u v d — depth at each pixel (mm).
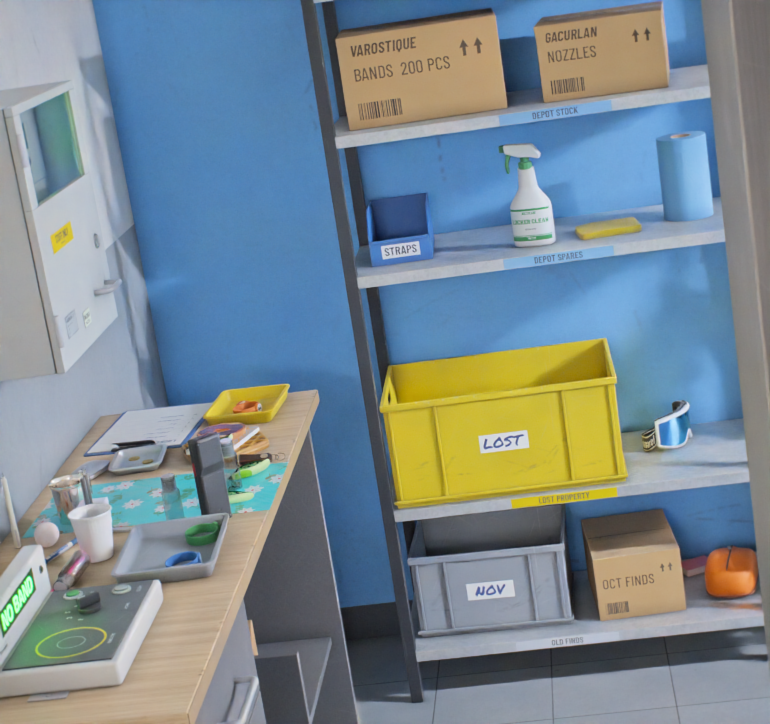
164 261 4667
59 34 4155
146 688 2580
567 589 4439
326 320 4678
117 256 4430
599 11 4245
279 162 4574
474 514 4712
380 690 4577
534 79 4469
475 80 4134
